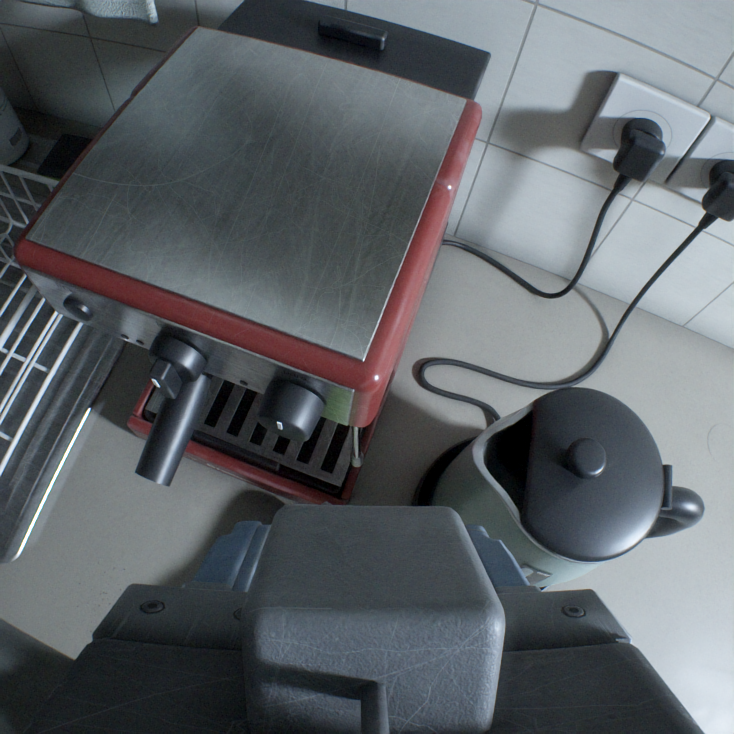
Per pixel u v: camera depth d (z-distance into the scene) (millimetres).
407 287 265
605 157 453
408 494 516
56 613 439
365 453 484
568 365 587
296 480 474
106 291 253
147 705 67
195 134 287
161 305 250
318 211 273
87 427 509
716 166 408
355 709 61
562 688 74
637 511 312
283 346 247
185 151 282
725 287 540
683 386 592
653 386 588
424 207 281
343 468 476
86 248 253
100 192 266
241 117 295
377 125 301
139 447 508
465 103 317
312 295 254
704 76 359
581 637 88
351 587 65
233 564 126
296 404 259
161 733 62
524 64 414
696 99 378
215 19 465
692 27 331
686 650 477
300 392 261
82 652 78
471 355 580
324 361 246
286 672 60
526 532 311
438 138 301
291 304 251
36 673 1142
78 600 446
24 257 255
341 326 249
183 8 461
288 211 271
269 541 79
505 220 585
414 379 563
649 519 313
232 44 321
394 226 273
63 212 260
